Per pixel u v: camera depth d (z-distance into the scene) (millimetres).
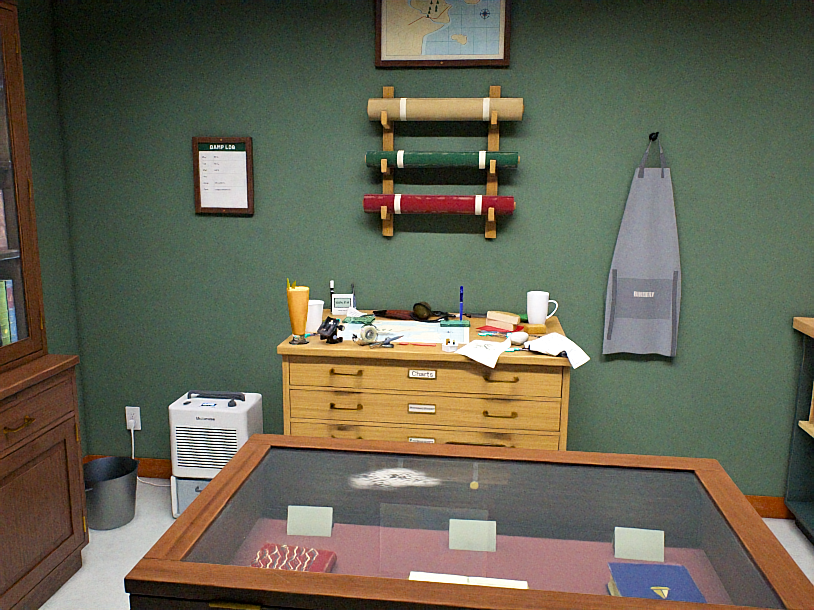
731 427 3014
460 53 2860
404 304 3095
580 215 2930
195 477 2947
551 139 2889
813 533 2734
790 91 2744
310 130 3006
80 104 3111
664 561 1257
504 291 3029
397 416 2471
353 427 2500
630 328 2954
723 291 2915
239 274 3164
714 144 2814
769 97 2758
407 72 2911
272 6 2930
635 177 2834
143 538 2853
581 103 2849
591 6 2777
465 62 2855
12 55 2286
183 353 3269
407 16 2859
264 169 3062
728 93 2773
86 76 3084
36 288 2445
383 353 2419
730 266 2893
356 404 2482
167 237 3175
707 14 2731
